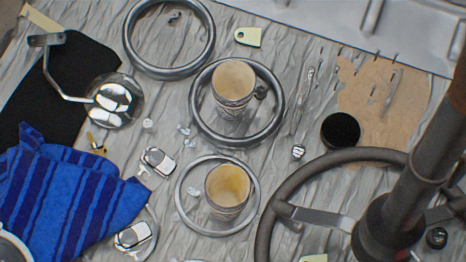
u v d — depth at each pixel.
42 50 2.018
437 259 1.902
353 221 1.795
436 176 1.392
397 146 1.974
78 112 1.967
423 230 1.659
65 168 1.899
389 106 2.001
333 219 1.812
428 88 2.016
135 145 1.959
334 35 2.042
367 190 1.942
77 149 1.952
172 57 2.021
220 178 1.872
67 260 1.846
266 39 2.040
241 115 1.970
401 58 2.030
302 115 1.989
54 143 1.945
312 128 1.981
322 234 1.911
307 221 1.848
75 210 1.870
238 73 1.932
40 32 2.030
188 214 1.916
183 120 1.978
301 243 1.904
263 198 1.931
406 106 2.002
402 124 1.989
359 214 1.926
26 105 1.969
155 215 1.902
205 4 2.062
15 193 1.858
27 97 1.974
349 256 1.899
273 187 1.939
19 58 2.011
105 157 1.929
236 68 1.918
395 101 2.005
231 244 1.900
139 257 1.886
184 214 1.903
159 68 1.981
